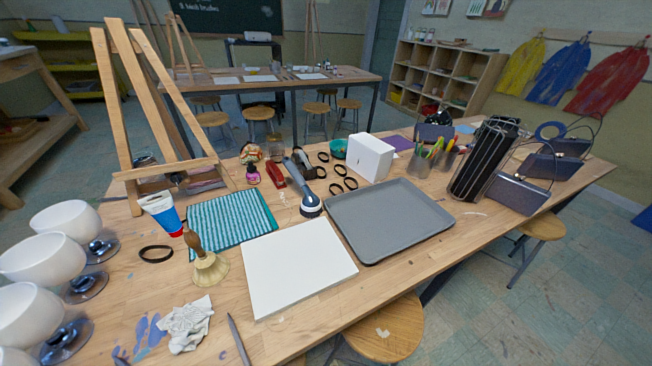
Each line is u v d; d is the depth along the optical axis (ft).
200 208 2.080
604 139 6.484
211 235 1.871
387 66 14.573
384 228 2.077
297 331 1.360
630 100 5.895
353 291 1.584
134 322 1.340
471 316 3.732
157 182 2.010
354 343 2.079
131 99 11.102
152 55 1.605
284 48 13.588
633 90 5.812
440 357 3.239
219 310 1.426
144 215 2.026
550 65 6.999
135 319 1.353
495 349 3.363
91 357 1.193
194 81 5.842
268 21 12.348
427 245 1.960
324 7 13.224
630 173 6.195
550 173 2.908
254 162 2.864
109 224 1.918
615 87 6.002
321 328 1.382
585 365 3.264
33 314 0.981
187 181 2.025
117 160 6.741
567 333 3.607
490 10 8.154
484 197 2.580
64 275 1.243
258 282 1.534
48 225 1.448
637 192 6.163
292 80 6.624
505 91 8.311
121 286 1.505
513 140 1.942
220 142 8.075
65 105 7.448
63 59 9.768
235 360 1.226
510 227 2.208
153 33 10.368
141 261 1.662
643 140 5.861
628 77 5.735
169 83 1.715
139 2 9.572
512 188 2.336
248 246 1.765
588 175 3.160
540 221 3.612
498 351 3.344
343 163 2.986
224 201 2.193
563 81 6.889
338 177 2.714
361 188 2.411
